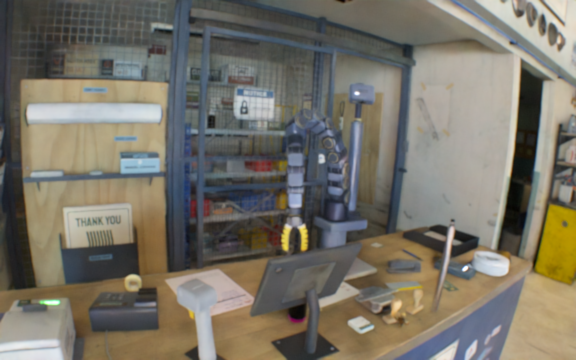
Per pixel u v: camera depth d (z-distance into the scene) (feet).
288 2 7.768
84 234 6.412
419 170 10.924
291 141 3.531
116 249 6.751
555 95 10.110
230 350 2.658
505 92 8.098
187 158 7.546
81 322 2.737
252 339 2.834
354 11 8.010
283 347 2.723
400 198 11.685
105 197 6.684
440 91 9.986
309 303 2.612
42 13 7.812
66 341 2.122
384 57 9.749
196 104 14.555
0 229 4.892
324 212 4.325
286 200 9.192
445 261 3.232
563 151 11.661
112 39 11.813
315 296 2.622
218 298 3.490
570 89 11.164
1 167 4.851
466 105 9.231
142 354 2.464
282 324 3.097
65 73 11.051
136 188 7.001
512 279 4.150
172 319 3.020
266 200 9.126
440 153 10.172
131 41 12.352
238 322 3.082
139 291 3.170
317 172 8.983
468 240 5.460
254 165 8.874
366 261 4.694
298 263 2.457
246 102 7.815
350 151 4.446
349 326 3.097
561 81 10.351
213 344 2.486
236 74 14.635
